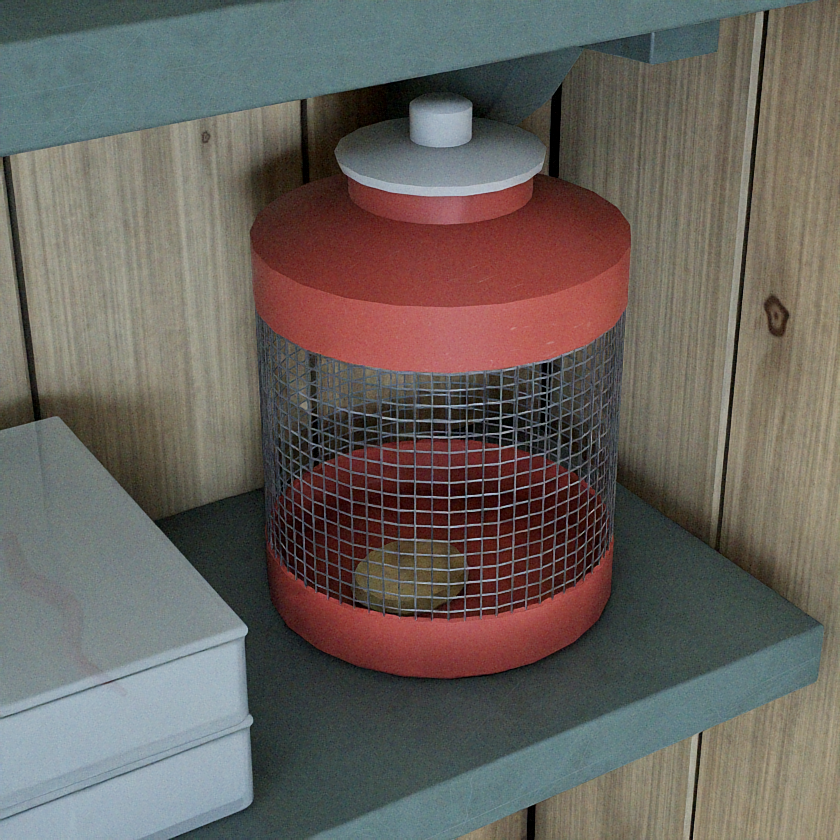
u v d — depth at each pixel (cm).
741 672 72.1
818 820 81.3
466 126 66.4
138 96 47.2
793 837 83.3
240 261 78.5
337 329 64.1
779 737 82.2
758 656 72.3
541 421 94.7
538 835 105.3
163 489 81.3
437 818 65.6
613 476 74.7
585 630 72.9
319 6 49.0
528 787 67.8
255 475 83.8
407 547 77.2
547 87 72.4
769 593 76.1
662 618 74.4
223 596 76.0
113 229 74.4
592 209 69.2
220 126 75.2
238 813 63.7
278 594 73.7
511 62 69.8
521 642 70.4
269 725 68.1
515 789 67.4
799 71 69.8
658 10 55.6
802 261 72.5
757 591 76.2
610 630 73.7
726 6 57.1
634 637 73.2
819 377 73.4
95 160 72.7
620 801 96.1
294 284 64.7
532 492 81.4
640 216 81.1
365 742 67.2
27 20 46.6
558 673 71.0
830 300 71.7
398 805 64.2
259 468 83.8
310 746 67.0
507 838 105.1
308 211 68.2
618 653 72.2
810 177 70.8
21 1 48.2
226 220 77.3
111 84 46.6
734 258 76.2
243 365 80.9
